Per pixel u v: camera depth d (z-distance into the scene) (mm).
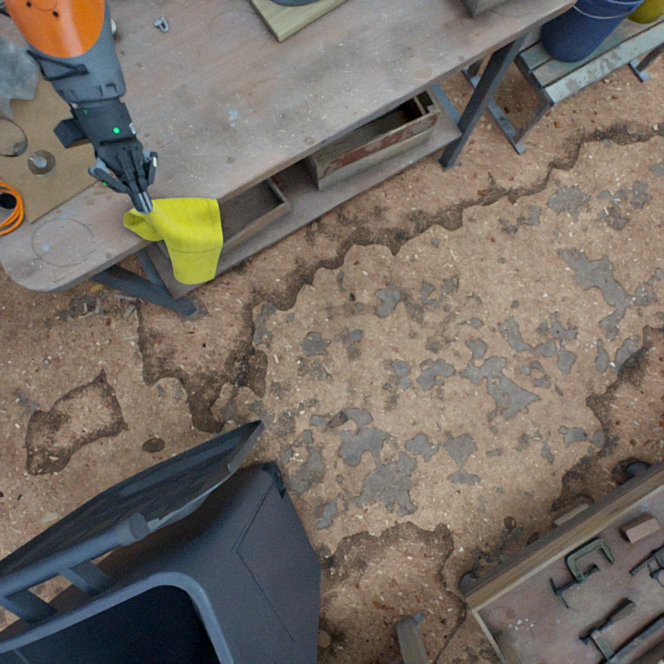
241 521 899
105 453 1450
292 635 877
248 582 765
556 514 1429
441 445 1455
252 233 1269
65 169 765
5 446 1452
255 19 805
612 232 1544
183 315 1496
